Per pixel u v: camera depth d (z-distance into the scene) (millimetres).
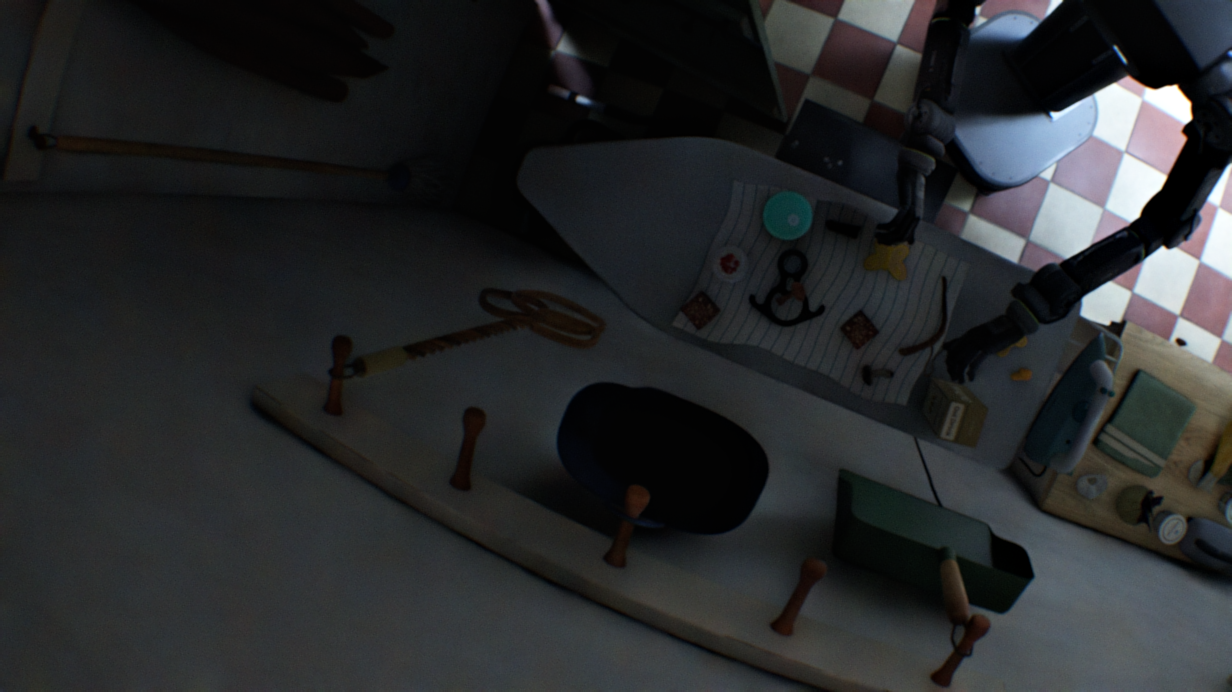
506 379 966
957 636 747
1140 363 1428
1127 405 1427
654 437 817
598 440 802
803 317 1286
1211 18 789
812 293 1297
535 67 2131
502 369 997
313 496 481
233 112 1044
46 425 307
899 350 1288
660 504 786
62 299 454
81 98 630
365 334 865
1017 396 1305
